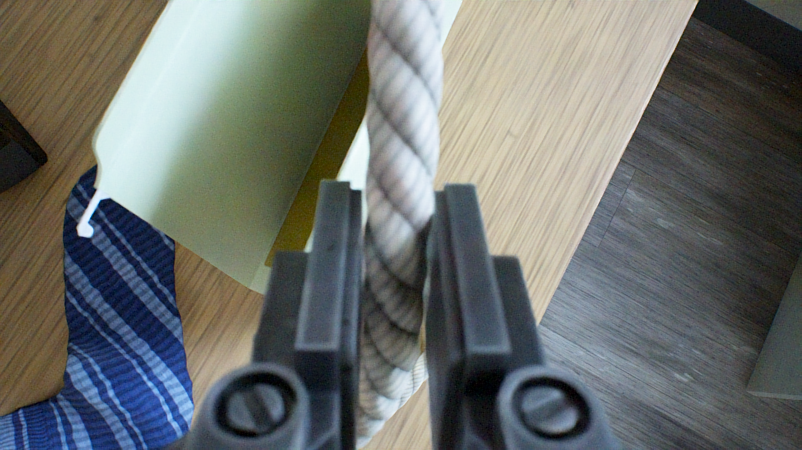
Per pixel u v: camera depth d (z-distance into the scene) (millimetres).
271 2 232
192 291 393
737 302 1168
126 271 386
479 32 445
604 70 447
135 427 362
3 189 392
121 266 387
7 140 357
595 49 449
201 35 184
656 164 1214
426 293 115
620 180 1201
